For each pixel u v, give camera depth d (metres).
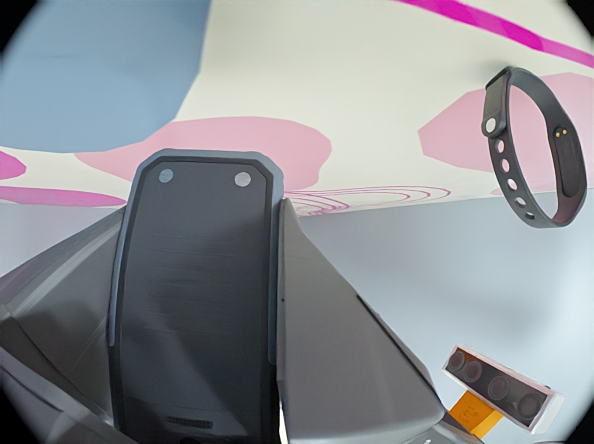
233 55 0.082
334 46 0.080
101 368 0.057
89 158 0.165
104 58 0.064
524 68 0.067
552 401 0.052
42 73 0.054
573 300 0.298
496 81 0.072
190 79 0.094
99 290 0.063
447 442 0.068
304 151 0.207
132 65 0.074
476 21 0.053
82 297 0.055
